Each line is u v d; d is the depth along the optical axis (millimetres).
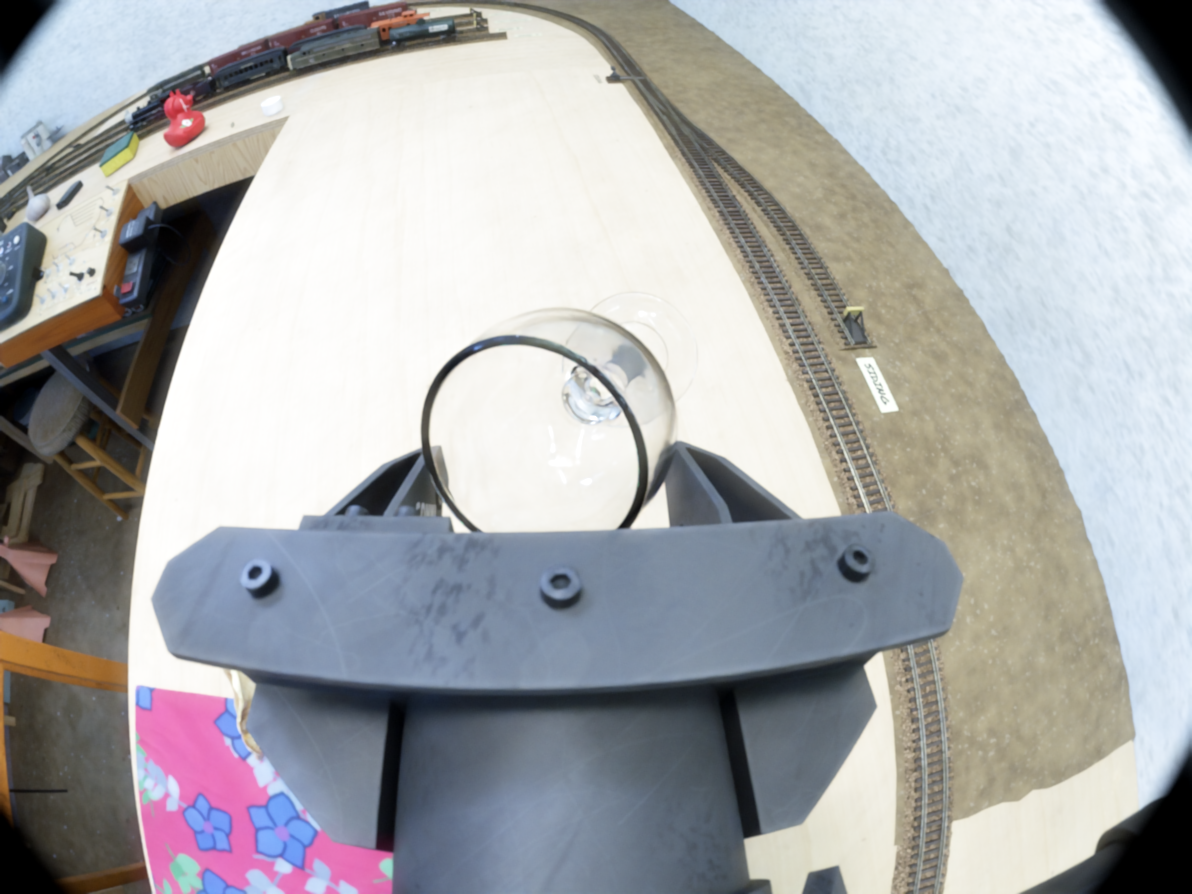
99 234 508
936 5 287
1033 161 267
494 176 454
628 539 61
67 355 736
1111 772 182
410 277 383
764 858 197
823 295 378
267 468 299
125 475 1101
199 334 357
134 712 211
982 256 363
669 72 611
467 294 373
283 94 617
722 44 711
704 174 456
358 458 305
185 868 166
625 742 56
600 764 53
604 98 553
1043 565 270
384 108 549
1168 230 159
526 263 390
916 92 371
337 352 346
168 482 291
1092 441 270
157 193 585
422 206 430
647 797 51
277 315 365
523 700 60
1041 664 234
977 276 376
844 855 193
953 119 339
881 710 234
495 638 50
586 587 56
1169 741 150
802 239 413
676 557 59
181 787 193
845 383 340
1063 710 215
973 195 350
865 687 74
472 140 493
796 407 331
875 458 308
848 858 191
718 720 70
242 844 183
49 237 507
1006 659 240
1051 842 167
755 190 447
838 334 359
